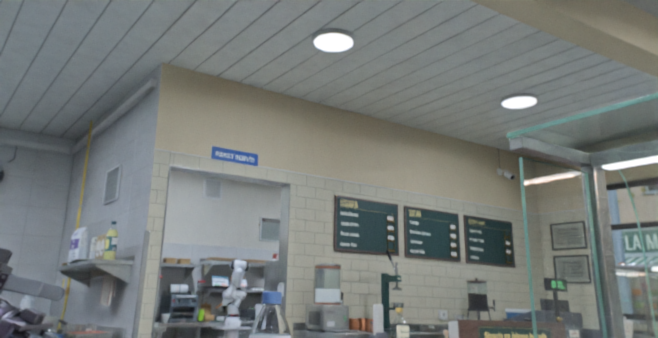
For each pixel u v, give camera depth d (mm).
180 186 7225
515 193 6670
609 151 984
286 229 4831
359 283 5148
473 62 4355
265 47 4156
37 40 4190
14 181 6227
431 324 5047
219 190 7511
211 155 4542
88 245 5400
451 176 6115
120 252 4558
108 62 4510
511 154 6768
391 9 3601
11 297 6026
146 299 4065
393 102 5216
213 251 7314
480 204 6287
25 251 6163
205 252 7251
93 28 3971
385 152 5635
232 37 4018
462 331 2474
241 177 4668
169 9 3674
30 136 6391
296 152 5022
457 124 5815
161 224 4218
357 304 5091
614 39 3424
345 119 5419
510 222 6484
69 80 4902
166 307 6552
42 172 6387
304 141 5094
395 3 3531
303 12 3655
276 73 4613
